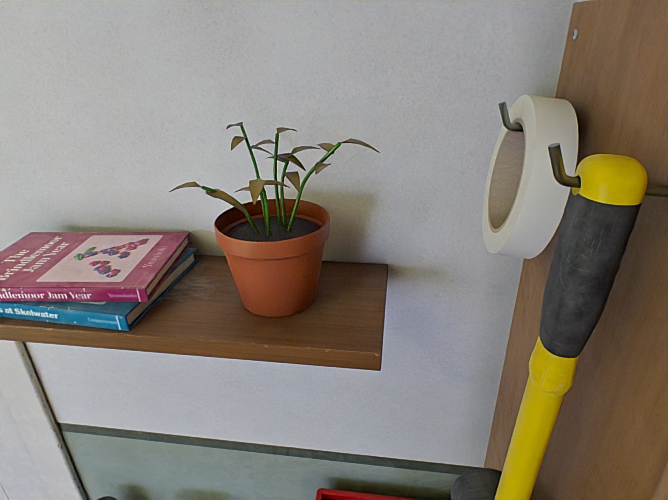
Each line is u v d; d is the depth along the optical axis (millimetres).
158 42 414
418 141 421
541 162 268
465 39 378
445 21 374
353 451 622
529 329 387
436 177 434
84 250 455
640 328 214
